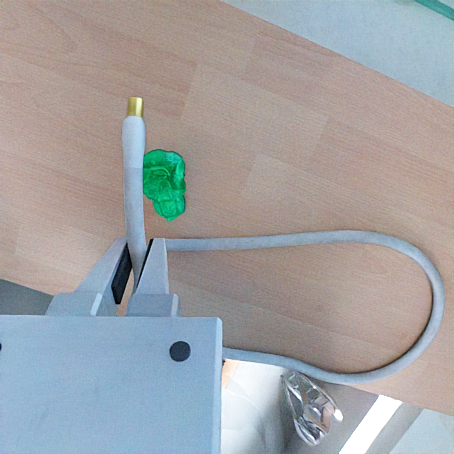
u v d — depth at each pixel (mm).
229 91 204
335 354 273
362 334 267
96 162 218
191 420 86
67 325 107
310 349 271
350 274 248
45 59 196
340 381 273
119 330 106
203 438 82
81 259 242
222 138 214
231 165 220
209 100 206
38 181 222
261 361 265
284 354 273
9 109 206
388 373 271
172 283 249
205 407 88
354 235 229
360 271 247
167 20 190
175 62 198
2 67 198
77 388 91
